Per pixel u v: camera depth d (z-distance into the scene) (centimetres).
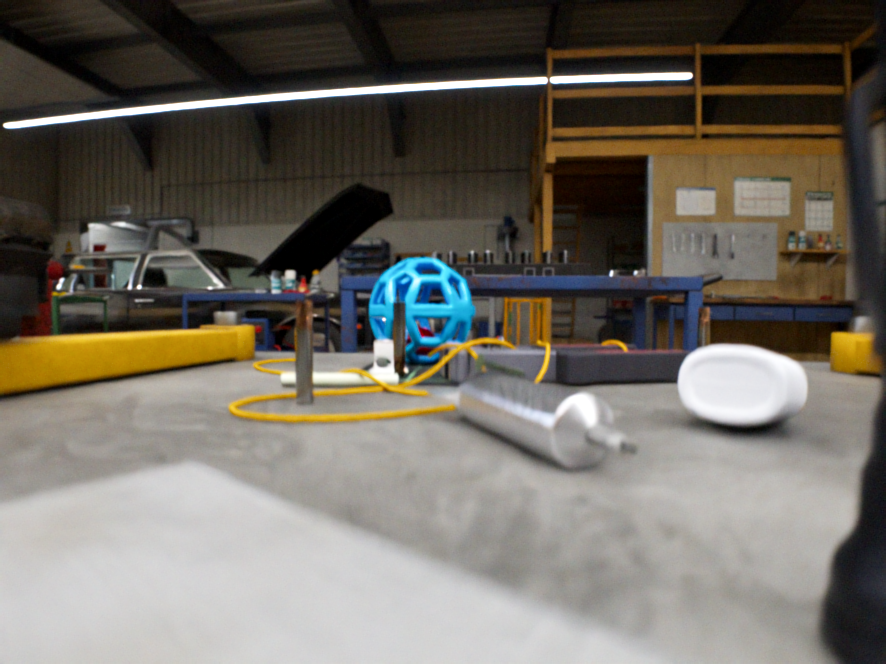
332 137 958.8
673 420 30.1
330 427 28.1
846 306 447.9
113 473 19.6
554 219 903.2
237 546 13.3
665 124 866.5
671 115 864.1
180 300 472.2
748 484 18.6
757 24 632.1
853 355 53.7
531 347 51.0
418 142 935.7
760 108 839.9
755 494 17.5
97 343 43.5
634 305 158.4
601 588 11.6
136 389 41.1
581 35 739.8
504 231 878.0
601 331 812.9
